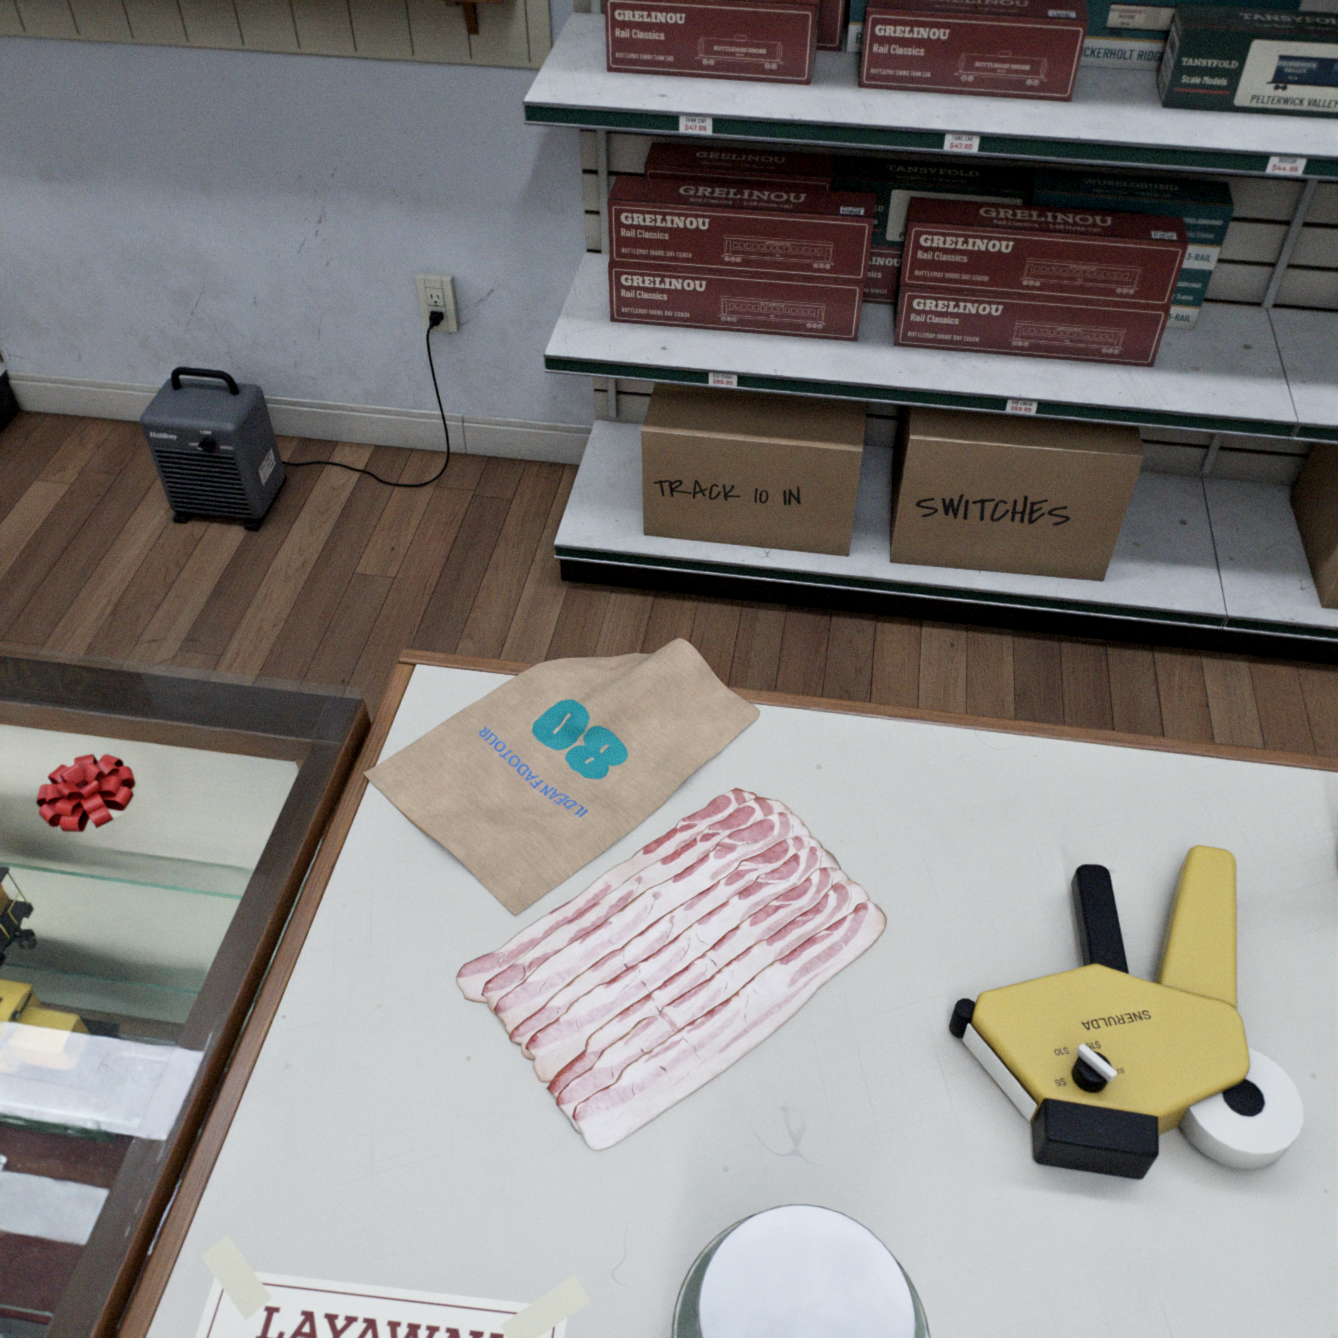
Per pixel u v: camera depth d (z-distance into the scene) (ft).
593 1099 2.765
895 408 8.383
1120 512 7.343
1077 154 5.908
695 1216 2.626
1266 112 6.016
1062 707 7.578
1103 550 7.553
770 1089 2.809
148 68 7.591
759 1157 2.708
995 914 3.104
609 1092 2.776
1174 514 8.137
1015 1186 2.664
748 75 6.274
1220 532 8.020
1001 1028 2.753
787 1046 2.876
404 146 7.685
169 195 8.172
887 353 7.151
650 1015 2.908
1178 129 5.926
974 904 3.124
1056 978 2.833
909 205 6.889
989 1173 2.682
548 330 8.437
